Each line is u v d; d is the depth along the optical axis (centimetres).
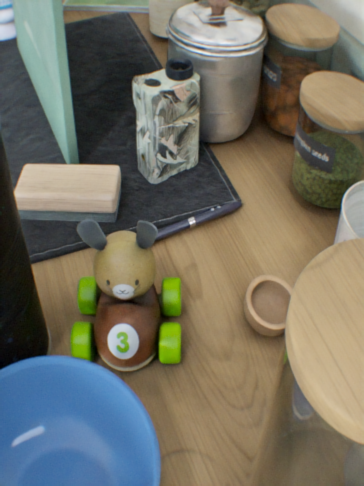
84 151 61.4
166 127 53.6
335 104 48.2
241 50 53.7
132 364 40.9
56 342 44.4
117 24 85.6
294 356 22.1
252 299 45.9
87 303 44.4
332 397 20.3
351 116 47.1
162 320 46.0
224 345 44.3
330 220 54.4
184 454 37.8
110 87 71.2
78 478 35.5
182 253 51.3
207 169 59.1
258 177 58.9
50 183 52.5
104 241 39.8
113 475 35.5
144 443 33.5
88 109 67.5
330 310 23.2
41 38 55.4
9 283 34.6
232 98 57.4
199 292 48.1
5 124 65.8
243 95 57.8
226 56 53.4
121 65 75.5
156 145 54.2
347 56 63.6
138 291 40.7
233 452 37.8
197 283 48.8
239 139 63.7
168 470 36.9
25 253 36.9
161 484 36.1
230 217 54.6
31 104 68.8
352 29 63.7
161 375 42.4
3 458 35.2
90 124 65.2
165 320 46.0
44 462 36.2
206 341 44.6
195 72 55.8
